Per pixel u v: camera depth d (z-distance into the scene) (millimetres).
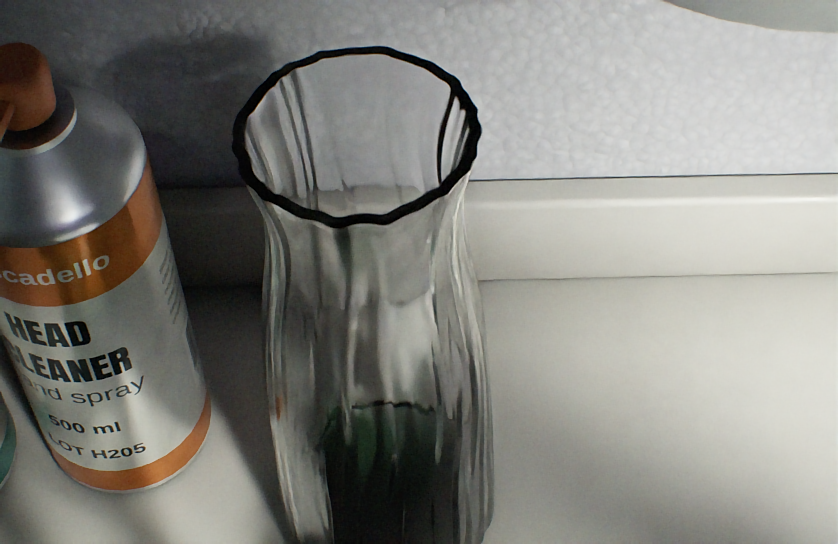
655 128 566
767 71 541
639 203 576
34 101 422
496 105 556
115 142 447
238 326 606
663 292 609
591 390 580
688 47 532
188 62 538
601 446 564
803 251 599
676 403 575
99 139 443
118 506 555
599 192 579
